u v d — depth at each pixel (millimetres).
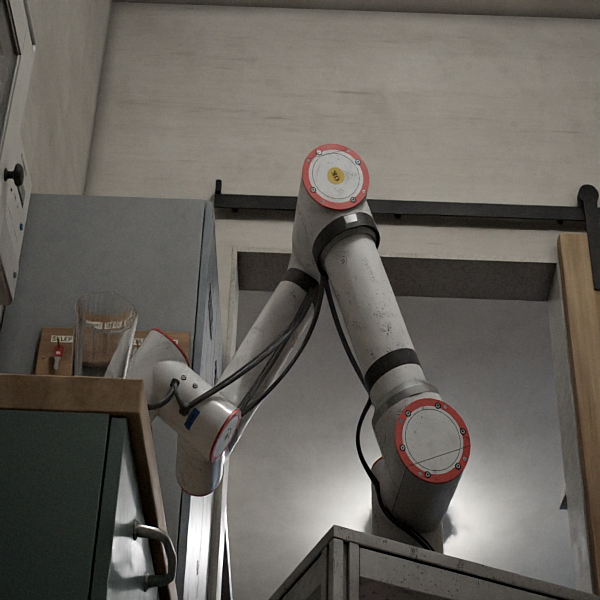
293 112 3476
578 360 3005
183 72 3549
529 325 4890
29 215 2574
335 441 5617
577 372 2987
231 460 5777
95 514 1218
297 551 6490
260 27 3651
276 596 1679
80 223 2565
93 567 1202
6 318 2438
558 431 5495
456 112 3486
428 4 3669
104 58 3573
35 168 2713
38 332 2422
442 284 3298
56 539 1203
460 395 5293
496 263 3223
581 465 2891
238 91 3514
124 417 1283
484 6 3668
